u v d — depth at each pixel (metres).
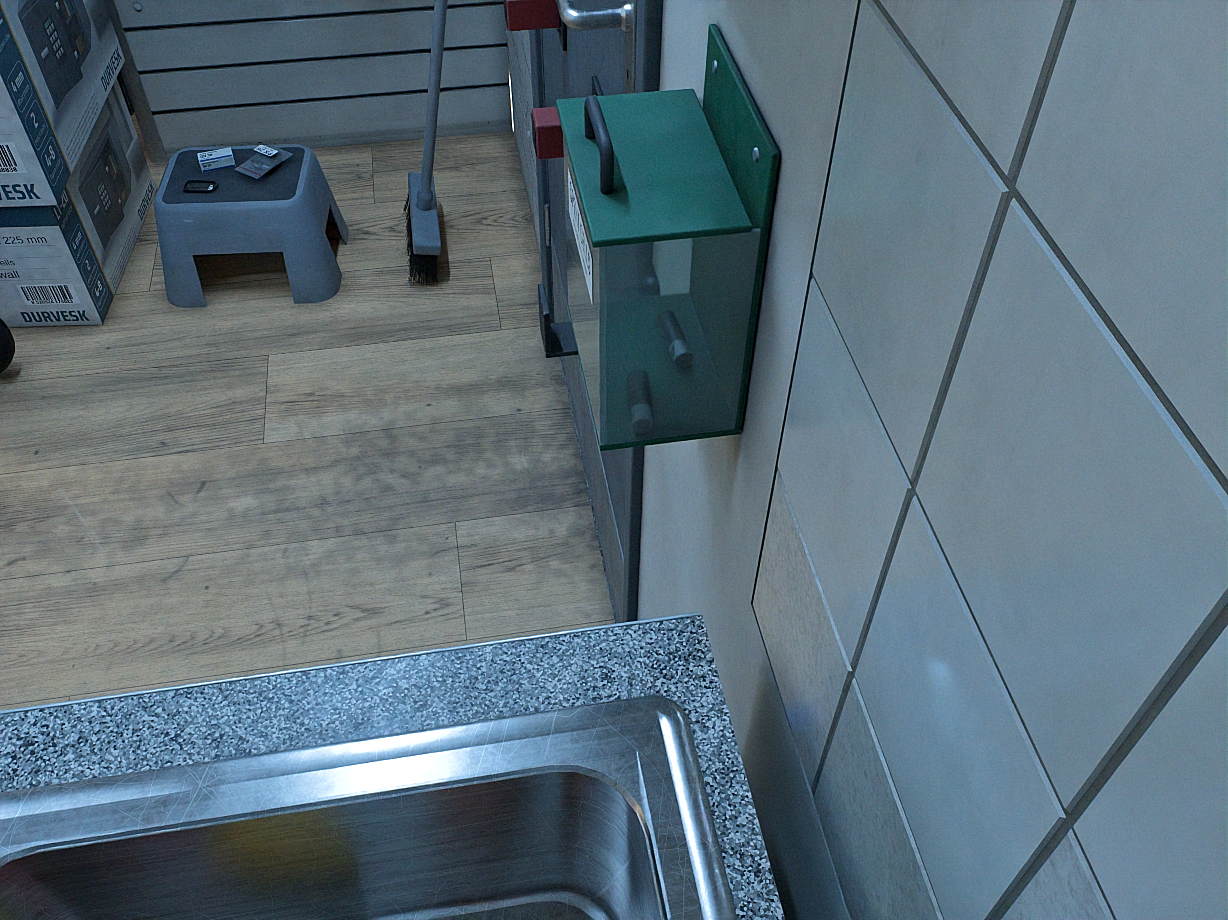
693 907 0.582
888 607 0.511
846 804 0.616
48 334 2.202
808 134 0.540
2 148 1.902
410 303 2.275
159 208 2.129
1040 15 0.323
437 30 2.029
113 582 1.796
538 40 1.780
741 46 0.637
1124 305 0.300
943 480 0.432
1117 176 0.296
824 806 0.662
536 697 0.668
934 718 0.472
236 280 2.321
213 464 1.971
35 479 1.944
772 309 0.640
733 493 0.800
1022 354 0.358
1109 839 0.342
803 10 0.525
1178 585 0.291
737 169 0.656
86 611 1.757
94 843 0.606
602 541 1.787
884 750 0.542
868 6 0.447
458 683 0.674
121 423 2.038
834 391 0.549
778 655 0.728
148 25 2.382
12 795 0.619
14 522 1.878
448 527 1.878
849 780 0.605
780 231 0.606
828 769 0.643
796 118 0.555
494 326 2.229
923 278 0.427
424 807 0.639
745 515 0.771
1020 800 0.400
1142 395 0.297
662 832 0.609
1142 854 0.324
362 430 2.030
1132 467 0.305
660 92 0.711
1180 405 0.281
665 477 1.090
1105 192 0.302
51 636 1.725
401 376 2.128
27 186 1.961
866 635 0.551
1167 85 0.271
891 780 0.540
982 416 0.392
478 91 2.629
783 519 0.674
